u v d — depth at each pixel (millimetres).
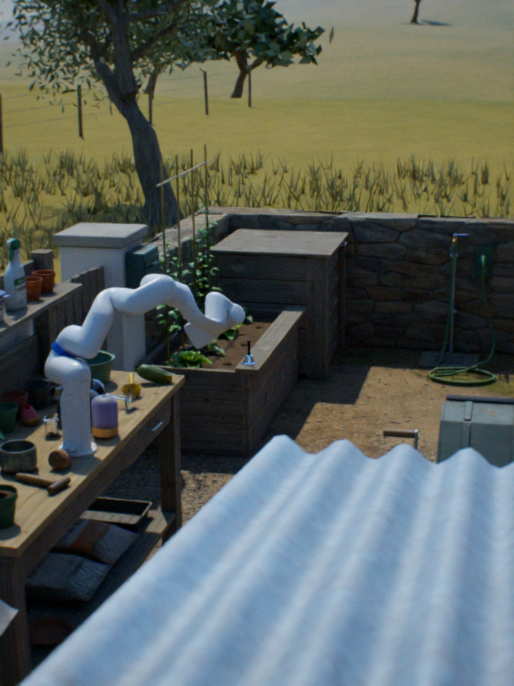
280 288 7073
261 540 953
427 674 669
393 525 1022
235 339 6538
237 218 7902
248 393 5749
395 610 838
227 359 6127
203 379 5789
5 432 3767
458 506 1057
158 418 4222
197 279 6594
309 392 6909
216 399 5801
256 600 813
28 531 3011
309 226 7798
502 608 837
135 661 725
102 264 5618
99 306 3566
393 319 7807
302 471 1273
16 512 3134
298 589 877
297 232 7713
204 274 7355
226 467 5707
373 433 6181
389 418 6420
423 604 811
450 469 1245
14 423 3785
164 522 4394
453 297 7608
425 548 975
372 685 701
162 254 6426
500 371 7293
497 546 1002
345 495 1163
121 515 4452
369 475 1256
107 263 5611
